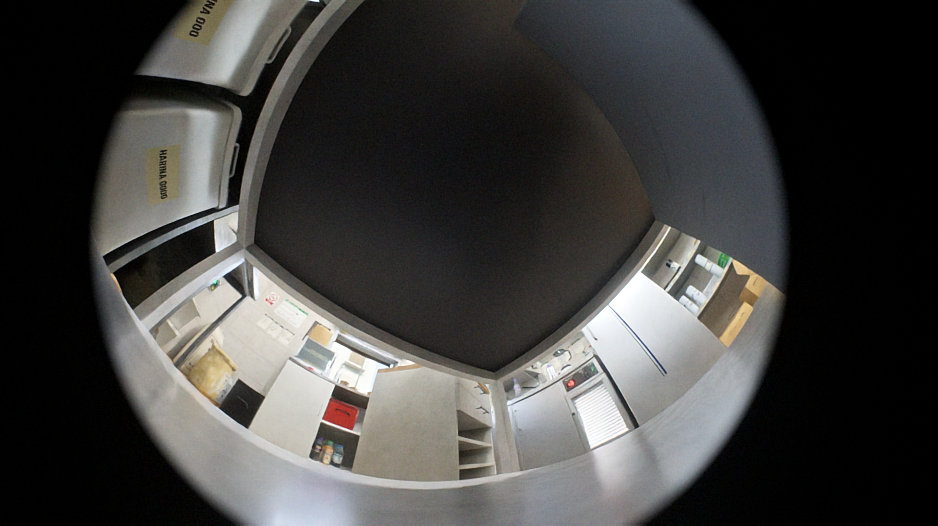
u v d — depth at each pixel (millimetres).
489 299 529
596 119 307
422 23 233
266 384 1040
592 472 61
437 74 295
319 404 985
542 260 473
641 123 98
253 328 1364
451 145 362
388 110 329
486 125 341
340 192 404
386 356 2330
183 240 357
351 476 152
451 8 210
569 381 1022
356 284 515
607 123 306
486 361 680
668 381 356
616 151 334
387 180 394
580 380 949
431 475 393
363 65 278
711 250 562
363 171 385
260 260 447
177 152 125
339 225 439
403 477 397
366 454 526
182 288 178
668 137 77
